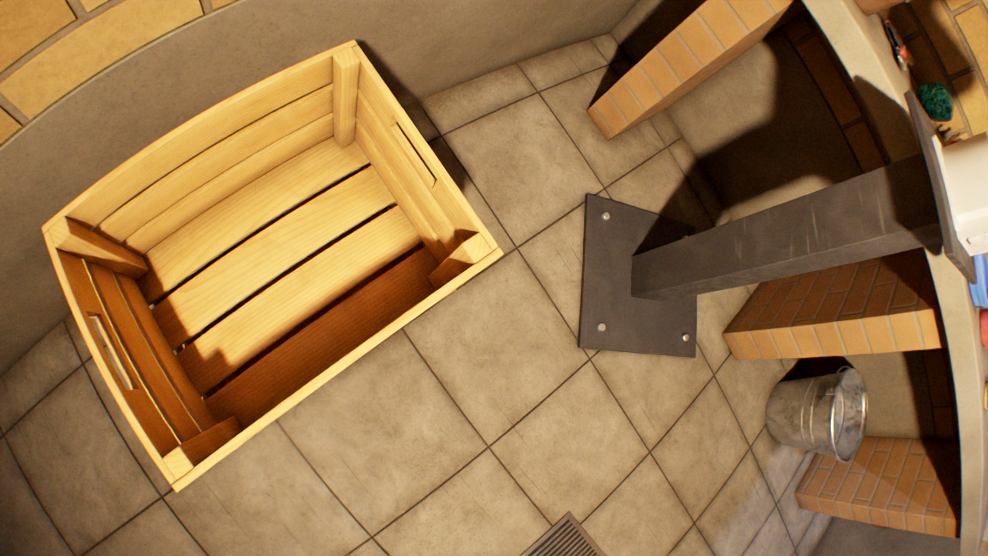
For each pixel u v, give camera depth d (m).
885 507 0.807
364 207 0.572
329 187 0.726
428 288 0.587
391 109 0.412
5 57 0.153
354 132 0.552
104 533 0.474
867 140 0.719
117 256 0.357
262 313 0.497
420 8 0.550
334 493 0.678
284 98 0.403
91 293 0.295
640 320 0.966
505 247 0.886
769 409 1.103
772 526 1.070
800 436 0.979
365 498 0.694
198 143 0.356
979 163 0.276
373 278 0.763
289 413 0.674
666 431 0.961
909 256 0.706
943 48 0.463
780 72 0.812
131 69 0.290
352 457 0.701
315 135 0.528
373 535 0.687
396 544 0.695
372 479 0.706
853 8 0.429
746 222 0.663
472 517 0.759
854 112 0.713
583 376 0.901
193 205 0.446
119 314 0.338
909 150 0.442
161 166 0.336
